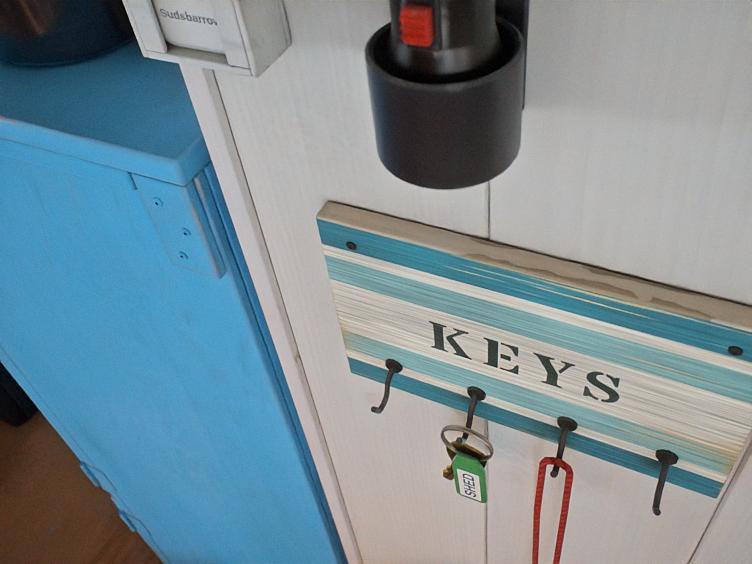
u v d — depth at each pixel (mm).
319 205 369
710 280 292
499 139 228
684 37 229
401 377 422
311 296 432
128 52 490
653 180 271
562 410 374
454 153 224
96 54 484
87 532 1760
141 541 1732
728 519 402
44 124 428
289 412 597
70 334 671
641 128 258
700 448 345
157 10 287
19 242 577
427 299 358
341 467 595
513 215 315
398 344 399
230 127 359
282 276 431
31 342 737
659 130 255
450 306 354
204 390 622
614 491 435
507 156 237
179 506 935
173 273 499
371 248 350
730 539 415
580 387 354
